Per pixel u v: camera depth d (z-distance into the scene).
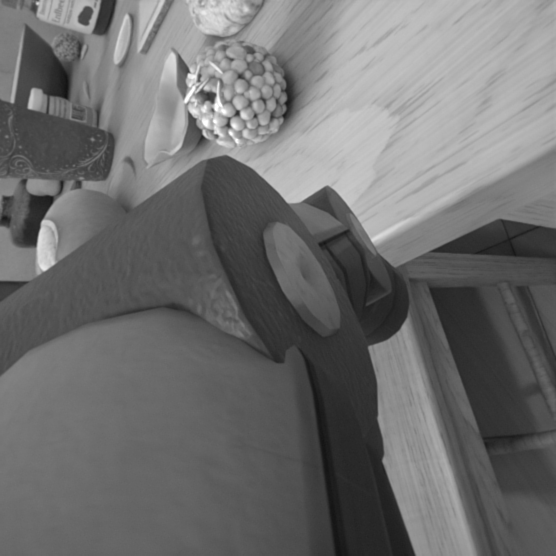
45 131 0.398
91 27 0.525
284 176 0.183
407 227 0.130
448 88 0.122
